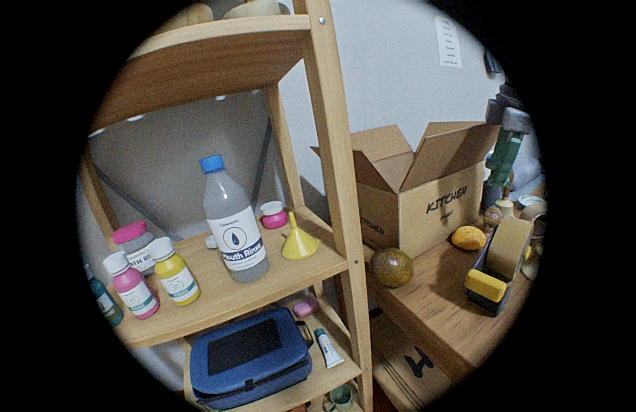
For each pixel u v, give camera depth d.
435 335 0.282
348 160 0.275
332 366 0.476
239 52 0.234
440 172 0.388
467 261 0.396
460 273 0.373
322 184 0.659
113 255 0.258
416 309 0.326
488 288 0.252
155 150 0.460
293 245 0.361
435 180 0.397
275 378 0.420
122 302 0.313
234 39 0.195
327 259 0.342
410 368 0.651
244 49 0.228
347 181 0.284
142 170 0.460
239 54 0.240
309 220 0.490
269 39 0.216
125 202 0.463
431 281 0.373
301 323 0.583
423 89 0.701
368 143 0.622
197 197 0.530
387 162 0.622
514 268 0.265
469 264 0.387
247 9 0.222
